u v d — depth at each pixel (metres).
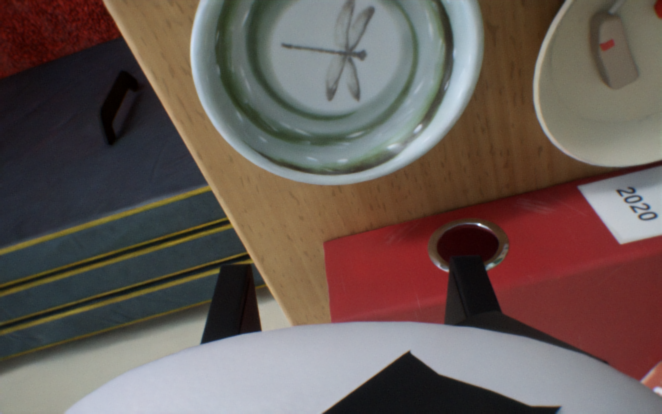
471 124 0.224
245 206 0.240
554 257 0.214
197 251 0.575
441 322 0.221
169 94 0.204
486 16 0.196
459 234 0.258
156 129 0.660
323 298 0.282
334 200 0.242
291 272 0.268
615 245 0.211
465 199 0.248
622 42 0.192
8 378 0.681
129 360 0.641
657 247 0.206
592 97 0.215
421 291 0.217
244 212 0.242
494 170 0.239
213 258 0.584
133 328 0.681
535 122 0.226
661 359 0.257
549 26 0.194
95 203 0.566
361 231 0.255
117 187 0.578
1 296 0.594
